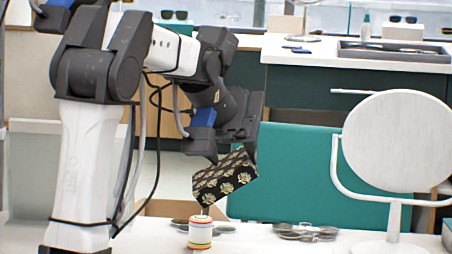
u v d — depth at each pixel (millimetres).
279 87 3518
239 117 1633
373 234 2002
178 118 1522
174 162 5323
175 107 1532
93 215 1291
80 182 1279
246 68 5365
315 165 2447
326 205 2449
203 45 1491
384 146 1836
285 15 5501
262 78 5373
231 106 1620
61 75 1278
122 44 1269
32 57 5763
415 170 1842
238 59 5357
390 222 1859
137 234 1931
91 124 1268
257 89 5387
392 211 1854
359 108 1817
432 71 3459
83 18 1310
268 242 1923
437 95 3496
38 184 1940
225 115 1619
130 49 1272
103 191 1308
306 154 2449
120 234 1926
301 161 2452
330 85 3507
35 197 1952
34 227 1941
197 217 1858
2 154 2382
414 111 1800
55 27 1560
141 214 3949
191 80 1543
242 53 5349
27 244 1846
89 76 1264
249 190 2476
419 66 3458
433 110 1793
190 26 5415
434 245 1955
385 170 1853
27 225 1951
